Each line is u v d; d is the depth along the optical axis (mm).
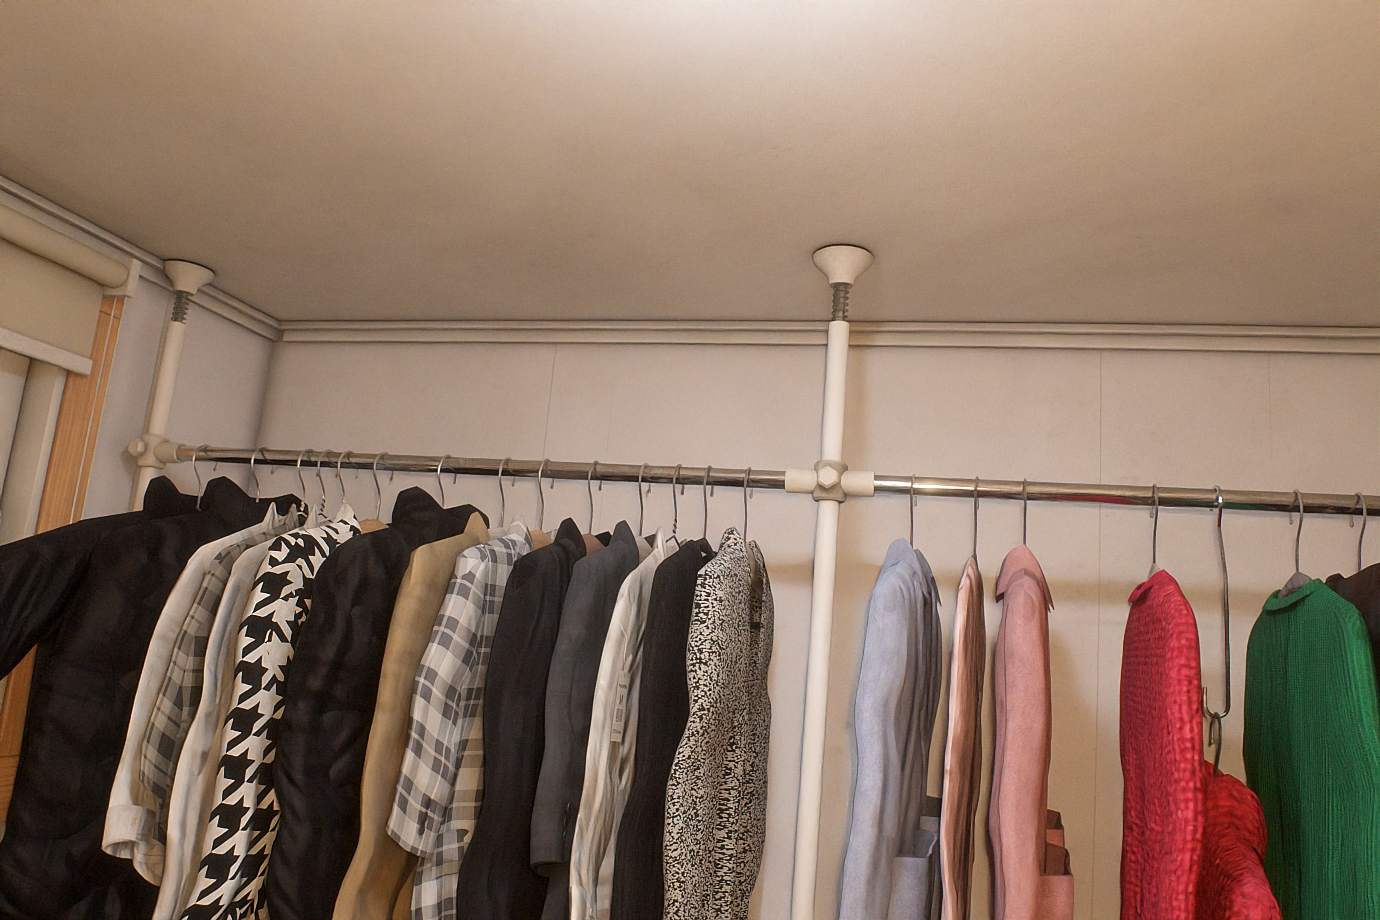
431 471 1380
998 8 771
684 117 985
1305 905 947
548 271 1457
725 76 905
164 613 1162
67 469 1394
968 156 1011
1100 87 865
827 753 1465
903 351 1561
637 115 989
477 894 995
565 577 1165
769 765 1481
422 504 1275
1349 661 866
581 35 859
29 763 1069
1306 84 825
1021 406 1499
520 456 1686
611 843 1043
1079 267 1267
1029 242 1206
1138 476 1436
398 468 1391
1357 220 1059
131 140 1127
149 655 1139
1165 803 879
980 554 1469
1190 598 1386
